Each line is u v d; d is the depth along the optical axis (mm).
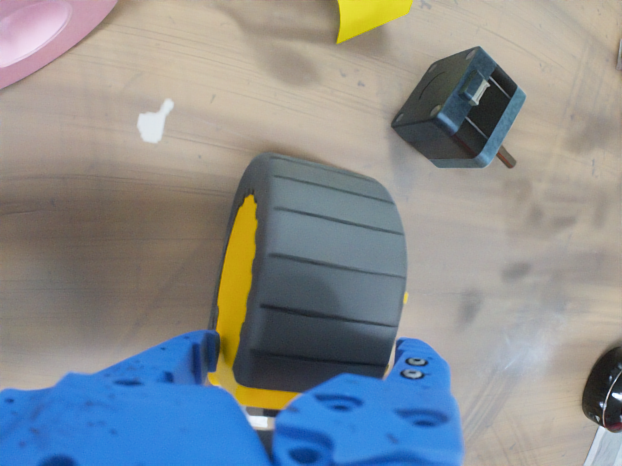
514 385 208
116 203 150
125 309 154
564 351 217
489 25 182
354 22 154
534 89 192
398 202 178
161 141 152
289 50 160
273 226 95
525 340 206
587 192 208
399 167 177
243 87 157
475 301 194
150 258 155
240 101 157
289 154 164
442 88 149
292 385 97
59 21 113
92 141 145
